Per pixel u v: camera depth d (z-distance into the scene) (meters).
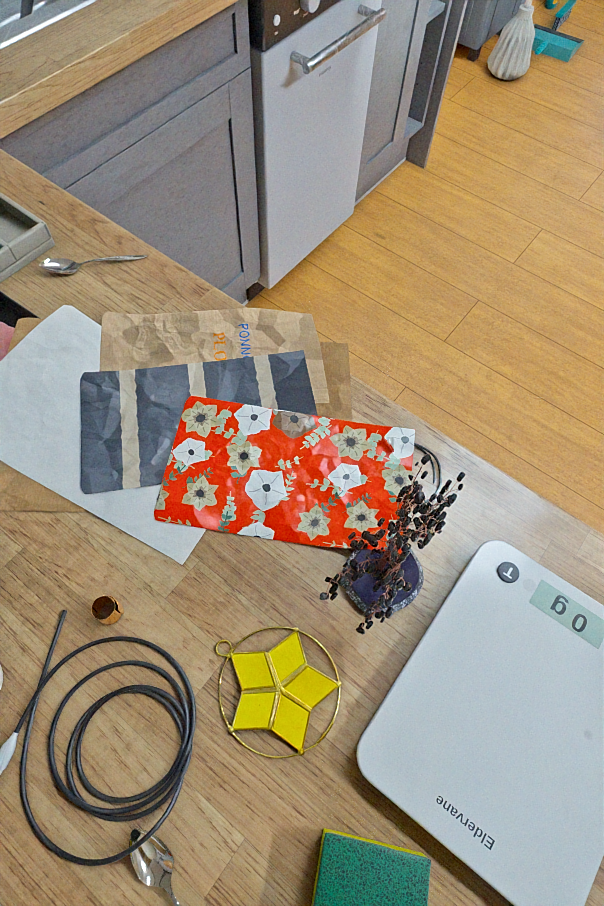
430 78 1.880
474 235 1.995
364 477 0.522
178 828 0.394
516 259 1.947
